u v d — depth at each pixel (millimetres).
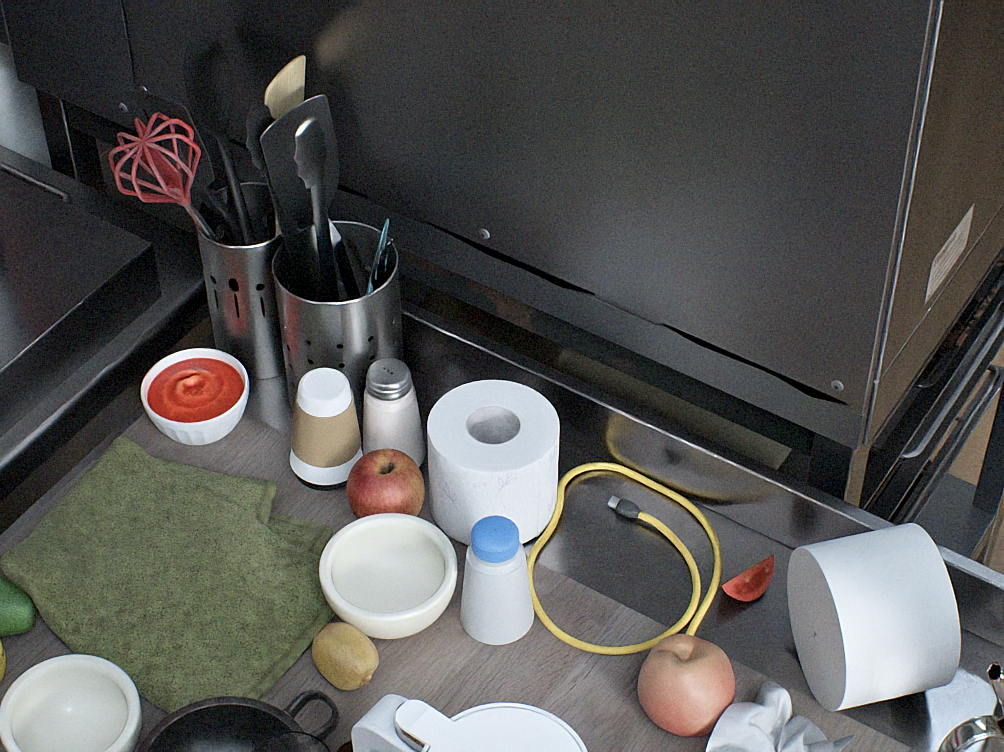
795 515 1536
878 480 1855
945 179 1383
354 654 1439
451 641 1498
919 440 2040
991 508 2402
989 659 1474
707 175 1404
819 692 1436
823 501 1511
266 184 1674
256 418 1690
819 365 1457
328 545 1502
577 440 1649
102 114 1838
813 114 1305
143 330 1757
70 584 1488
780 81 1305
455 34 1470
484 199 1573
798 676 1468
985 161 1480
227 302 1664
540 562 1561
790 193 1365
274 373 1724
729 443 1740
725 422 1760
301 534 1574
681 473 1591
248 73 1656
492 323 1866
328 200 1627
